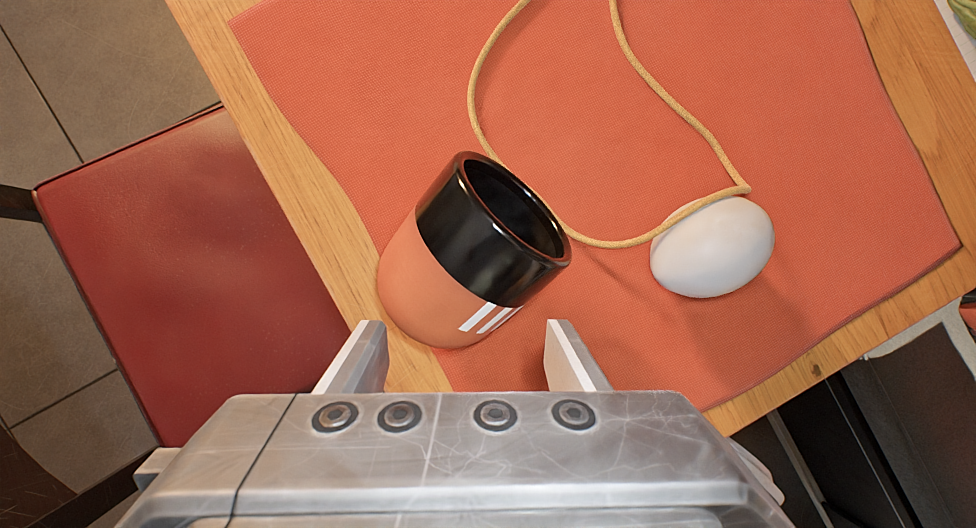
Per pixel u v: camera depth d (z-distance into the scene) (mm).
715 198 238
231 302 540
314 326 547
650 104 287
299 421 71
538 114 281
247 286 545
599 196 284
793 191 295
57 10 954
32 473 434
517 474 61
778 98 294
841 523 965
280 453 64
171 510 57
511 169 279
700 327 290
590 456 65
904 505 723
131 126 967
